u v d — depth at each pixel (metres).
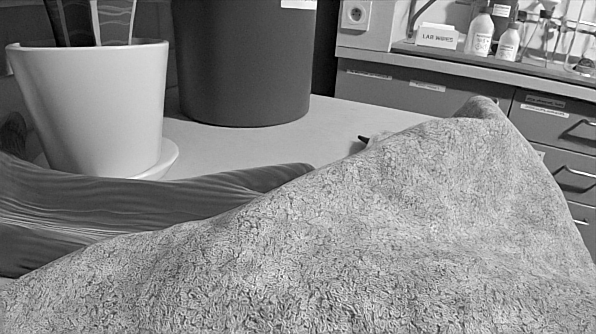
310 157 0.309
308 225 0.131
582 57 1.346
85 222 0.189
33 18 0.330
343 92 1.104
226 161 0.290
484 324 0.095
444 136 0.172
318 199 0.141
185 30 0.333
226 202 0.195
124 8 0.204
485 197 0.180
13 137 0.244
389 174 0.158
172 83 0.509
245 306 0.099
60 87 0.182
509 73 0.858
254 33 0.320
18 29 0.319
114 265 0.119
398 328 0.094
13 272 0.147
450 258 0.116
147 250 0.126
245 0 0.304
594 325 0.093
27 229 0.147
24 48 0.170
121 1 0.198
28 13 0.324
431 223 0.153
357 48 0.999
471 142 0.177
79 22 0.199
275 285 0.105
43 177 0.201
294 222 0.130
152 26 0.491
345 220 0.139
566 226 0.179
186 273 0.109
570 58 1.411
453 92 0.965
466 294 0.101
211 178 0.209
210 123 0.366
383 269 0.108
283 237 0.123
